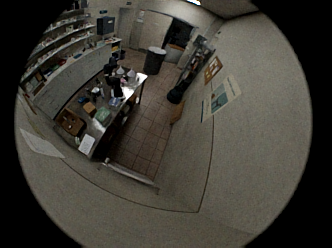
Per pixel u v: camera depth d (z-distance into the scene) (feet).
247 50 1.782
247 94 1.635
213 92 3.435
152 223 0.691
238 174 1.146
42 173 0.337
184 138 4.279
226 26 4.141
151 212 1.006
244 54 1.936
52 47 2.052
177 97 8.471
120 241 0.264
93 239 0.167
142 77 4.986
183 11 5.608
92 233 0.214
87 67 5.506
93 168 1.915
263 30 0.903
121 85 4.257
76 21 2.269
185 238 0.458
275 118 0.825
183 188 2.366
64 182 0.553
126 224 0.518
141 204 1.201
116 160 5.193
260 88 1.258
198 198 1.634
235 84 2.189
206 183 1.729
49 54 2.048
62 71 3.323
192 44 8.963
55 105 3.910
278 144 0.665
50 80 2.712
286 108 0.628
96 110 3.247
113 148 5.453
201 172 2.106
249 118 1.419
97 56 5.815
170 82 10.284
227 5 1.976
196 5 4.533
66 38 2.636
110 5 3.294
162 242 0.373
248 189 0.810
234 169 1.284
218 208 1.047
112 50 7.358
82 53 4.440
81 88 6.258
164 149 6.489
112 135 4.858
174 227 0.682
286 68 0.559
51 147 0.992
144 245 0.295
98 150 4.405
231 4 1.625
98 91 3.542
